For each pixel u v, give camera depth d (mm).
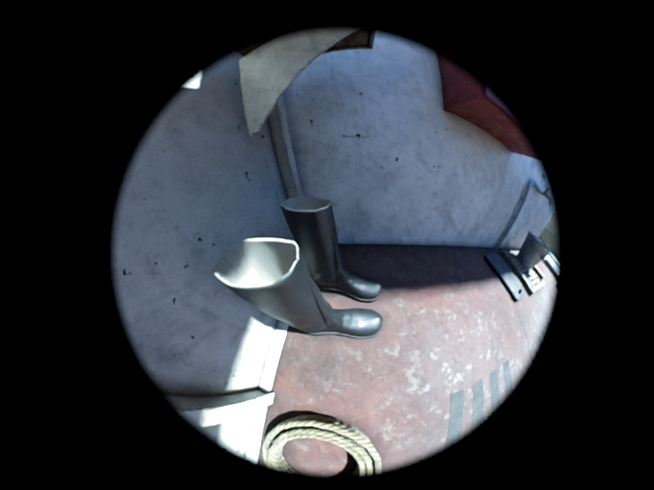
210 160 114
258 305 120
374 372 227
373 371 230
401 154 322
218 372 98
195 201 111
